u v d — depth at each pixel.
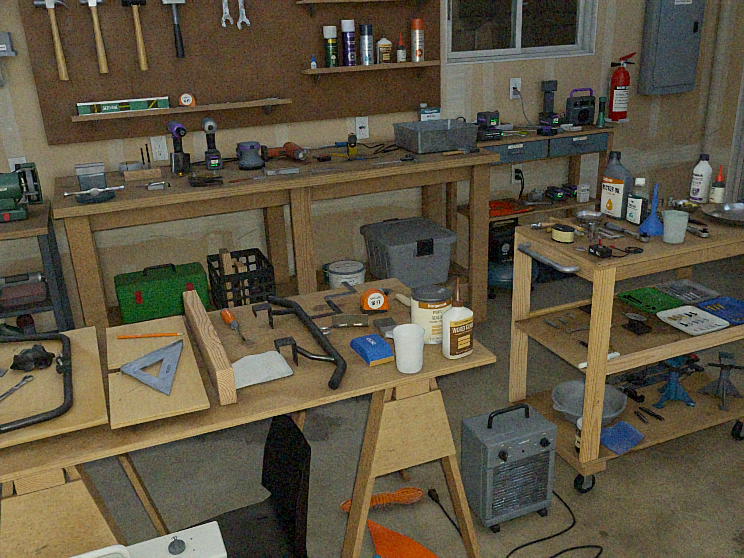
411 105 3.748
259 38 3.334
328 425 2.820
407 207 3.965
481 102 3.930
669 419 2.484
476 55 3.879
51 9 2.938
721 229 2.280
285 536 2.159
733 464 2.487
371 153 3.466
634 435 2.363
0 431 1.401
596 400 2.193
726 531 2.176
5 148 3.091
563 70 4.069
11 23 2.948
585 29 4.110
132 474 2.046
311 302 2.091
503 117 4.016
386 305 1.995
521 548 2.140
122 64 3.143
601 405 2.210
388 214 3.933
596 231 2.183
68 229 2.736
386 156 3.380
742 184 4.589
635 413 2.524
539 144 3.762
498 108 3.984
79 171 2.618
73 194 2.598
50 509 1.409
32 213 3.005
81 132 3.168
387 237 3.552
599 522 2.235
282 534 2.170
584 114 3.995
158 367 1.670
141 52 3.106
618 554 2.102
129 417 1.464
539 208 3.962
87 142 3.211
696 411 2.526
